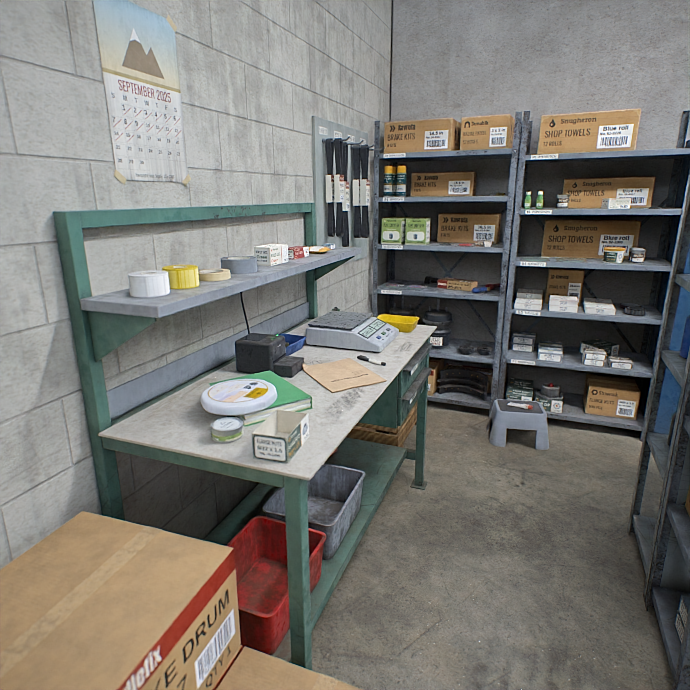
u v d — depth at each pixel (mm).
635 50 3104
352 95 3032
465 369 3746
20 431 1254
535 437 3292
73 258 1282
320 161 2662
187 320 1801
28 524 1301
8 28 1140
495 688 1638
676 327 3000
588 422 3335
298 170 2479
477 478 2821
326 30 2621
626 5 3066
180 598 1072
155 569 1155
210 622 1151
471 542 2308
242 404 1418
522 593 2018
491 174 3575
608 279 3480
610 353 3400
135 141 1498
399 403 2112
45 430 1317
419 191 3594
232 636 1256
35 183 1228
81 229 1295
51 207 1272
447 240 3621
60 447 1365
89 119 1351
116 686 887
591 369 3240
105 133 1402
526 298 3474
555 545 2289
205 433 1400
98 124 1378
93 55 1346
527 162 3290
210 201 1859
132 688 919
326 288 2948
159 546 1230
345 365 1923
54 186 1274
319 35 2552
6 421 1218
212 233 1888
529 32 3276
